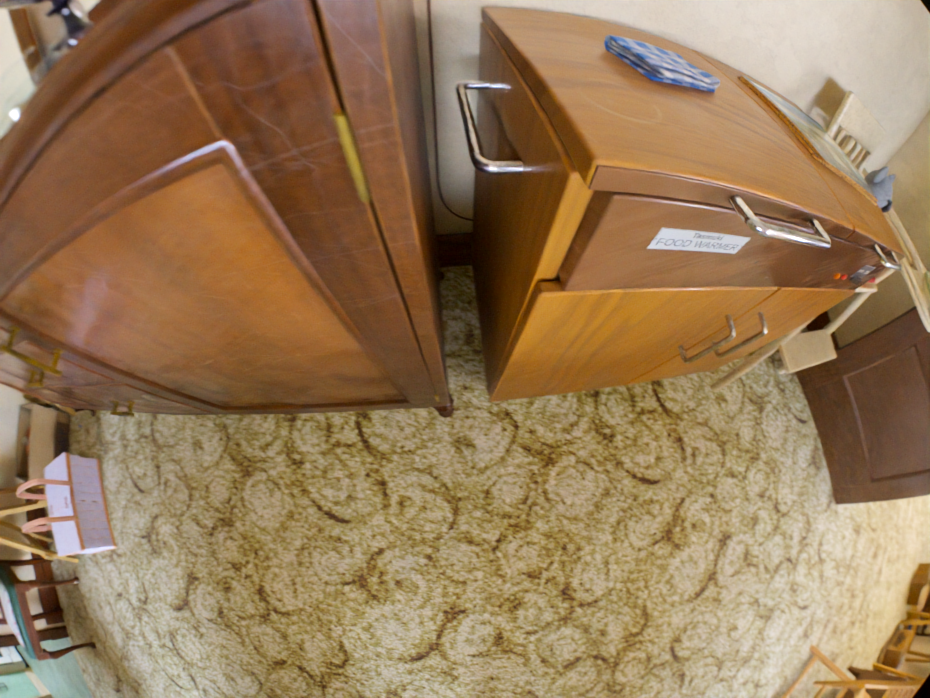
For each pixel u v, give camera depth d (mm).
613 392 893
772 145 173
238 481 805
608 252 217
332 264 195
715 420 842
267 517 769
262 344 318
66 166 61
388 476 823
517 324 383
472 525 772
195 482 794
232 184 124
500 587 704
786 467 748
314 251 180
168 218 130
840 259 200
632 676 541
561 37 225
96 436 823
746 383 881
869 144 234
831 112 296
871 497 428
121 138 70
